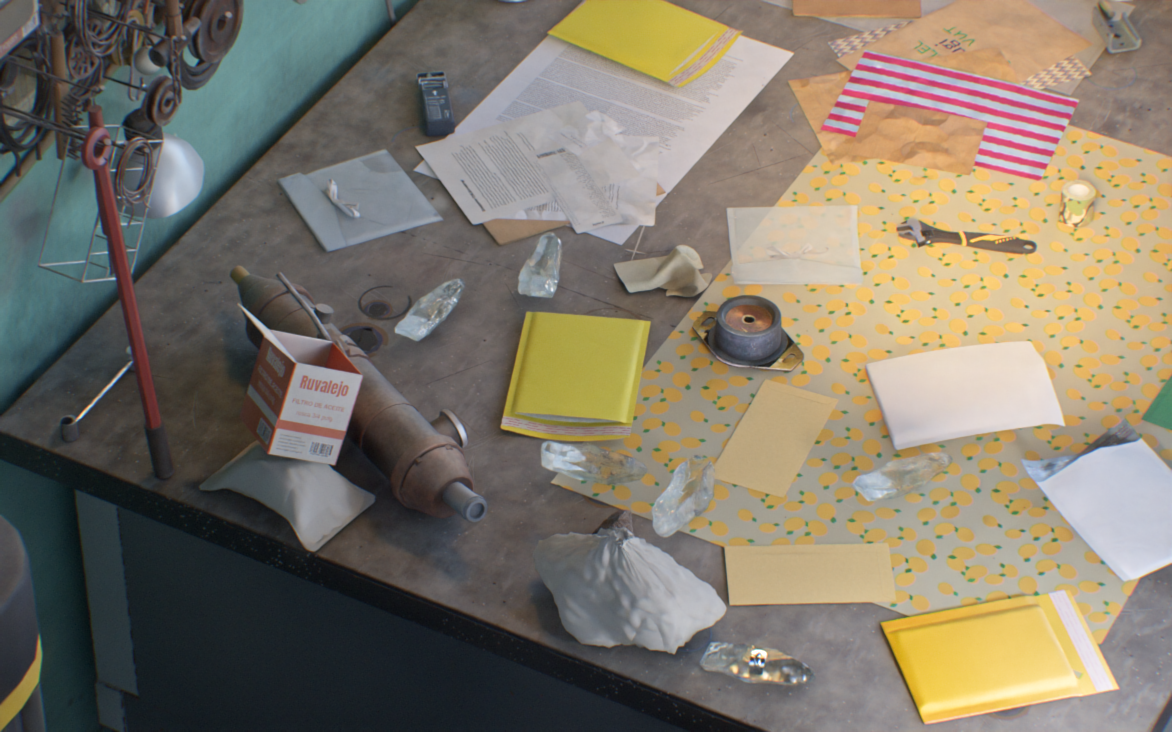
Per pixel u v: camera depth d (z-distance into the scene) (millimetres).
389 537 4665
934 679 4456
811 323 5008
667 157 5307
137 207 4812
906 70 5474
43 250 4596
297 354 4749
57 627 5253
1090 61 5503
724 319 4932
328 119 5377
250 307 4901
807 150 5323
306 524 4649
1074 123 5380
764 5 5618
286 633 4992
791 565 4624
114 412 4853
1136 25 5581
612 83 5451
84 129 4867
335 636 4940
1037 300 5051
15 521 5038
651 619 4445
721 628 4538
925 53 5514
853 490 4739
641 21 5551
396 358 4945
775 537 4667
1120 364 4943
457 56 5505
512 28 5565
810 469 4771
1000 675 4462
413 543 4656
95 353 4950
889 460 4786
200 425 4834
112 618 5180
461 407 4866
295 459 4672
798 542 4660
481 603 4570
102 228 4553
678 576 4479
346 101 5413
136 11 4744
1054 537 4671
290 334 4734
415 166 5287
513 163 5286
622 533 4454
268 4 5233
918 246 5138
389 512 4702
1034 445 4811
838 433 4828
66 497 5151
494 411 4860
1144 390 4901
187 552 4995
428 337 4981
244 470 4687
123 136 4969
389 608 4627
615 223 5180
